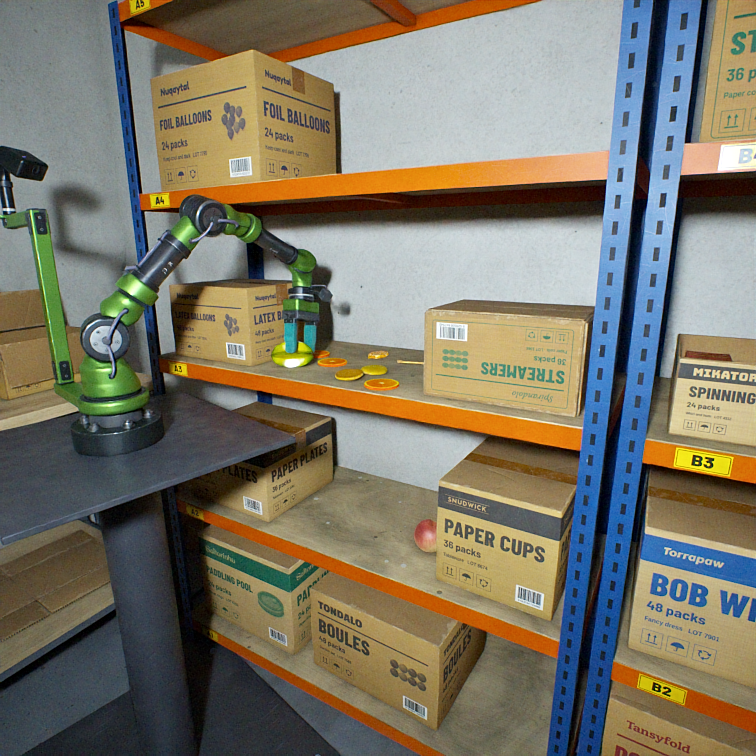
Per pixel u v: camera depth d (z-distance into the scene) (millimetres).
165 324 2078
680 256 1103
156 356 1415
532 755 1191
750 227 1028
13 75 1678
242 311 1271
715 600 851
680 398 802
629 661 918
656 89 1051
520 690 1368
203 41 1412
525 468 1137
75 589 1593
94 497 796
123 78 1232
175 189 1300
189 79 1191
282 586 1442
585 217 1183
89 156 1931
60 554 1774
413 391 1073
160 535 1077
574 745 1221
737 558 821
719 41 682
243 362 1313
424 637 1218
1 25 1628
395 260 1467
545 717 1288
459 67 1251
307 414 1602
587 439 851
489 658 1477
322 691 1379
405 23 1264
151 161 1903
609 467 1280
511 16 1165
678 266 1109
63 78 1813
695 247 1085
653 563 888
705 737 916
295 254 1230
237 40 1409
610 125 1114
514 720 1281
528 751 1201
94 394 952
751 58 668
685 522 893
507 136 1231
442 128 1308
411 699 1274
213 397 2024
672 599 885
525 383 938
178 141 1254
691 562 857
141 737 1175
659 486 1026
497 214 1287
